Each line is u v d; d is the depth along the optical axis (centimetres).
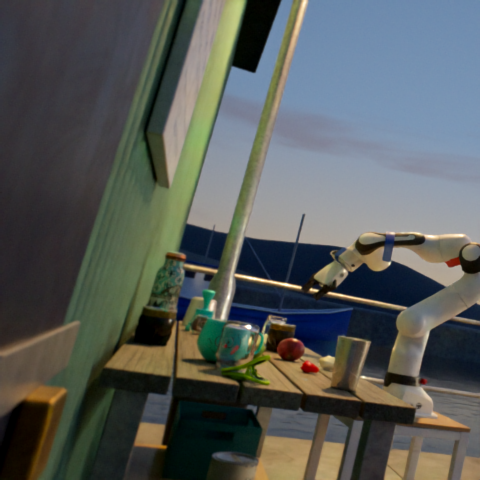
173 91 94.4
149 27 49.0
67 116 31.7
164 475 232.7
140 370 122.6
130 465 240.2
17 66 22.6
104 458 122.3
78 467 151.2
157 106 93.4
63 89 29.5
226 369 135.3
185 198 402.0
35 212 30.8
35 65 24.5
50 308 41.4
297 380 152.0
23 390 37.9
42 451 40.2
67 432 105.8
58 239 37.8
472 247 231.3
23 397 38.5
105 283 102.2
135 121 84.7
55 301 42.5
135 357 139.7
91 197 44.9
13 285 30.5
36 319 38.0
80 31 29.6
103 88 38.4
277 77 372.0
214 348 152.8
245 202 360.1
